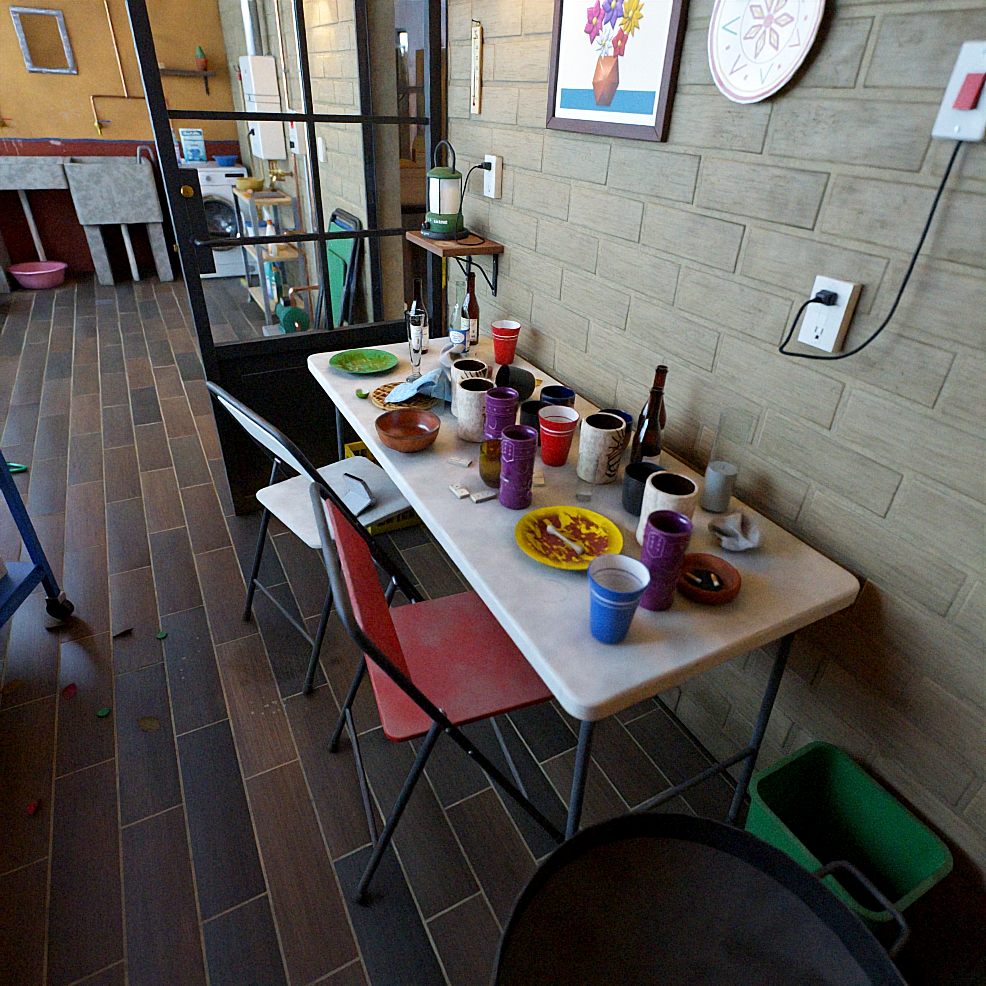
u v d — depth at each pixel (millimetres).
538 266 1878
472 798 1542
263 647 1925
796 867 881
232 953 1246
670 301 1441
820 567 1162
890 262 1005
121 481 2677
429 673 1279
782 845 1138
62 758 1585
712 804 1555
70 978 1201
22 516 1783
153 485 2661
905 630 1116
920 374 1001
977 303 910
